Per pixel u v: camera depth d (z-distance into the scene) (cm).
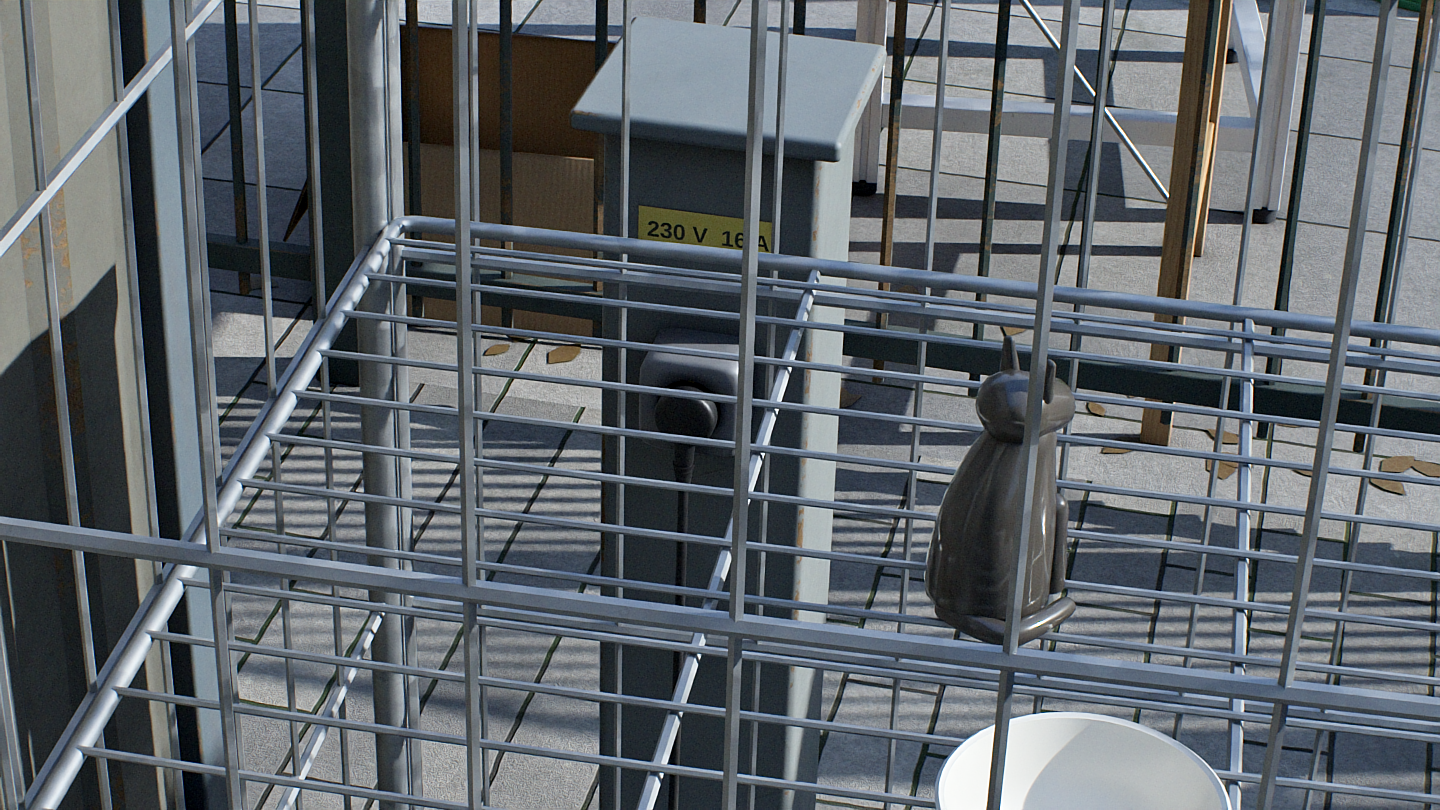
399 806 184.7
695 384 175.2
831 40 180.0
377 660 178.9
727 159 171.6
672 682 185.3
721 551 135.8
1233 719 125.0
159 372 201.5
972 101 374.9
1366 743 278.2
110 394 191.9
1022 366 313.1
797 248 173.5
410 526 177.5
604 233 176.3
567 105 373.1
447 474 316.4
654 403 176.4
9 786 101.0
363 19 156.4
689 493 184.2
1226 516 314.1
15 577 184.4
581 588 297.8
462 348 88.2
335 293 158.4
